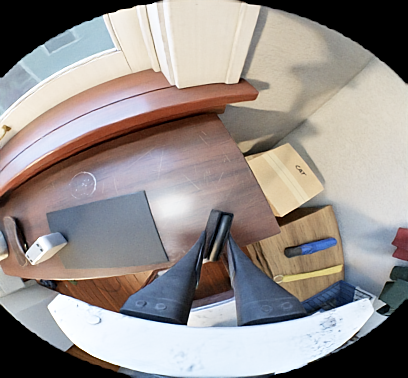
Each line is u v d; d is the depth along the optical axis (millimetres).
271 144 727
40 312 378
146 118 199
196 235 238
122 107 186
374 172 293
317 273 462
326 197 556
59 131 181
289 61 151
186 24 58
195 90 191
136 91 191
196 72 158
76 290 836
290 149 519
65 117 185
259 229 240
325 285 456
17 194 240
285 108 354
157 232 235
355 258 424
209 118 268
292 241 488
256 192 249
